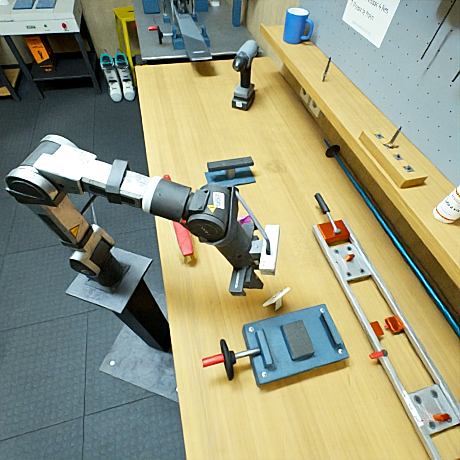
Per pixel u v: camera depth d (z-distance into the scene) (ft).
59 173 1.194
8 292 5.106
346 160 3.232
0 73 7.891
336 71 2.961
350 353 2.008
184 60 4.668
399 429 1.757
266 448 1.672
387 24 2.281
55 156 1.232
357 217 2.756
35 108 8.455
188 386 1.841
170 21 5.292
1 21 6.970
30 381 4.308
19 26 7.135
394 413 1.806
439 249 1.672
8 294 5.084
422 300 2.273
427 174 2.067
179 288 2.237
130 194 1.251
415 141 2.240
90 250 1.943
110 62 8.444
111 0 8.720
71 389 4.271
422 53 2.040
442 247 1.650
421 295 2.299
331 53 3.054
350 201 2.877
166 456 3.862
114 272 2.269
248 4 5.195
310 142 3.422
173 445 3.934
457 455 1.694
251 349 1.788
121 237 5.906
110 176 1.246
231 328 2.072
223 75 4.299
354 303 2.105
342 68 2.926
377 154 2.105
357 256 2.388
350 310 2.195
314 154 3.292
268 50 4.731
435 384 1.848
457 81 1.842
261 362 1.795
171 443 3.946
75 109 8.520
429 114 2.079
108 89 9.267
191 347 1.983
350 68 2.808
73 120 8.194
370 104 2.605
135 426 4.041
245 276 1.569
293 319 1.967
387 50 2.333
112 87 8.706
